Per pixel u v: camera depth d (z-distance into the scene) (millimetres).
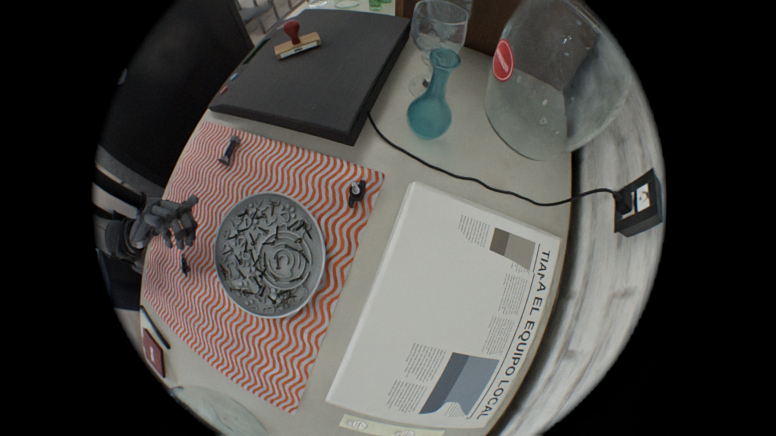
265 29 1893
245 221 360
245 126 430
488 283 329
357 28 420
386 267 339
